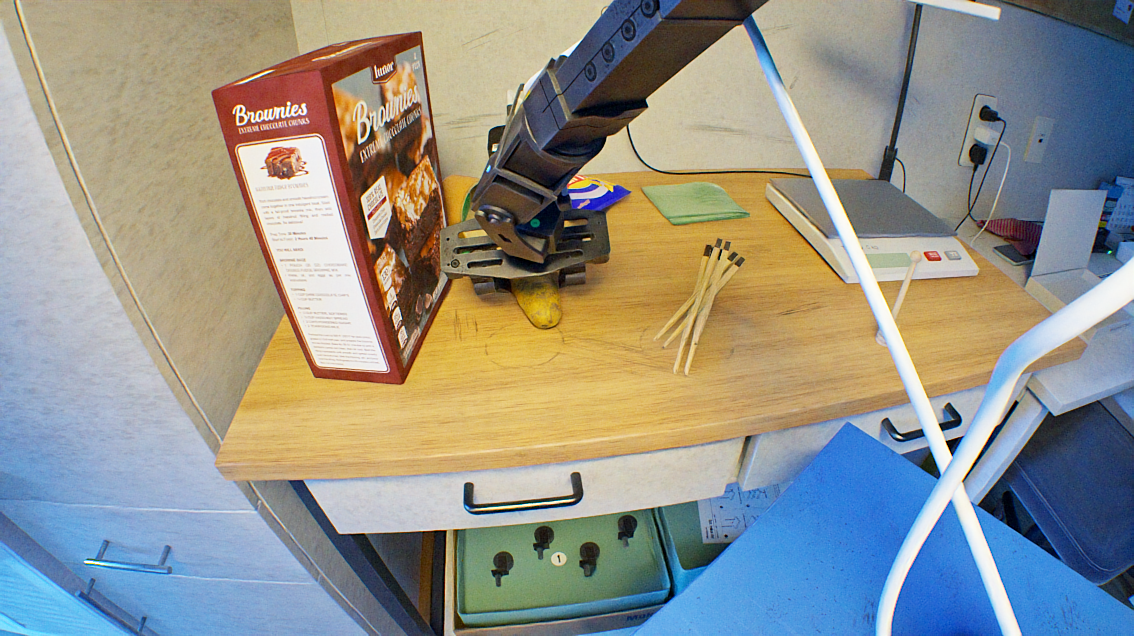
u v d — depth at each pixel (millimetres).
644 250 647
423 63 451
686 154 890
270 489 535
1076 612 218
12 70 203
